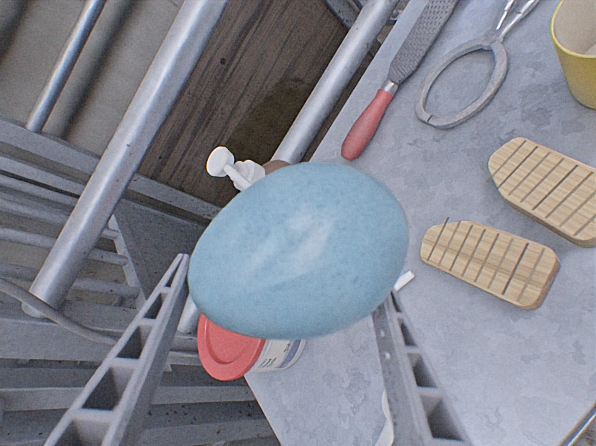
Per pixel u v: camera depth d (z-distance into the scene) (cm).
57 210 122.9
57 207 123.2
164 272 106.0
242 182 33.6
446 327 35.3
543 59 37.2
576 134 33.1
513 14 39.8
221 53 129.5
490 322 32.9
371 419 37.4
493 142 37.9
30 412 59.3
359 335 41.2
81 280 80.3
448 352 34.5
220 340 44.2
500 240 32.3
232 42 129.8
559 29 30.5
